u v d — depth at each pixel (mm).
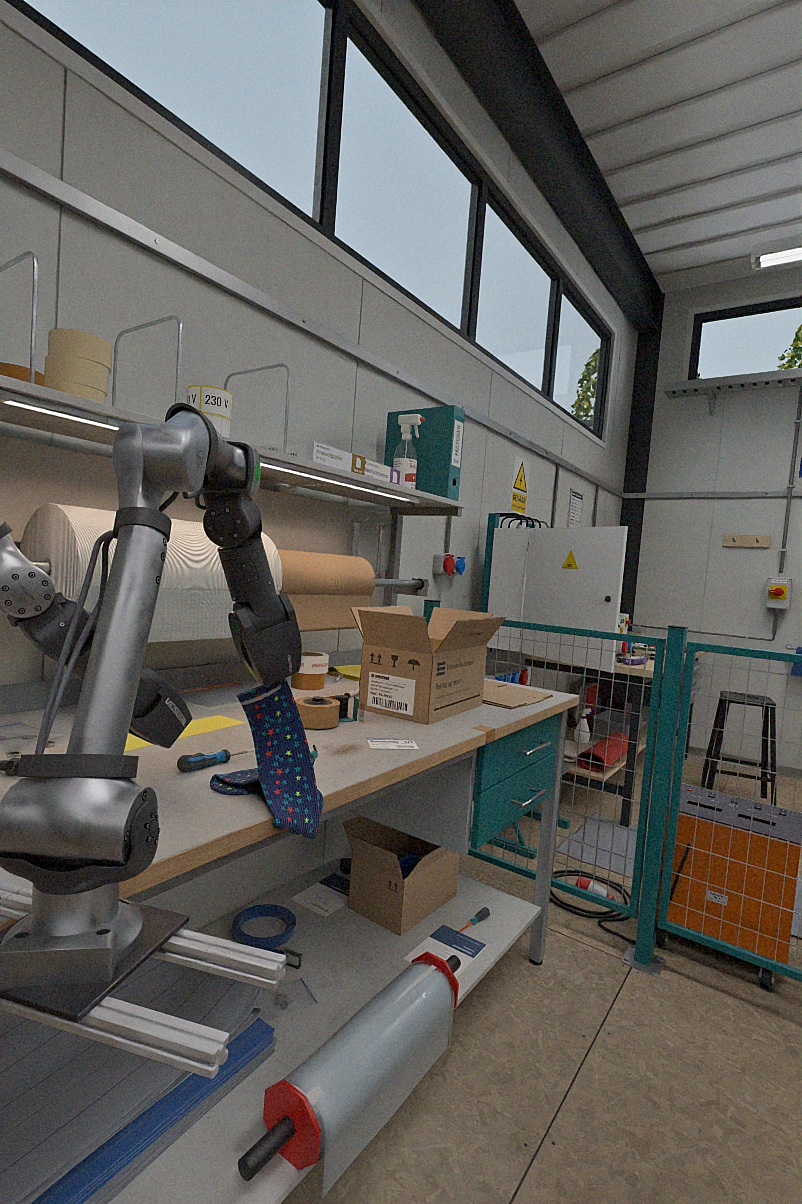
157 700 916
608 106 2914
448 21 2194
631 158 3298
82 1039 1142
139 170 1403
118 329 1398
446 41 2277
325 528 1984
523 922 1851
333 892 1933
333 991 1490
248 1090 1194
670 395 4533
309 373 1909
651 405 4755
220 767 1024
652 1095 1487
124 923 506
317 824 880
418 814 1546
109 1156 982
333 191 1947
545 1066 1552
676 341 4649
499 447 3031
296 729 914
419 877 1785
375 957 1632
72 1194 920
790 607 4232
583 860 2714
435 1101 1425
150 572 555
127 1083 1055
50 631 778
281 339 1802
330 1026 1376
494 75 2415
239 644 885
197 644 1661
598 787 3213
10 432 1237
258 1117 1138
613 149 3198
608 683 4323
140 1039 429
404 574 2451
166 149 1452
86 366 1125
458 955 1661
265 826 836
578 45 2595
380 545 2188
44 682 1303
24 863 471
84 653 810
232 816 834
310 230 1846
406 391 2342
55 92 1244
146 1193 989
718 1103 1478
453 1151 1305
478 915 1831
